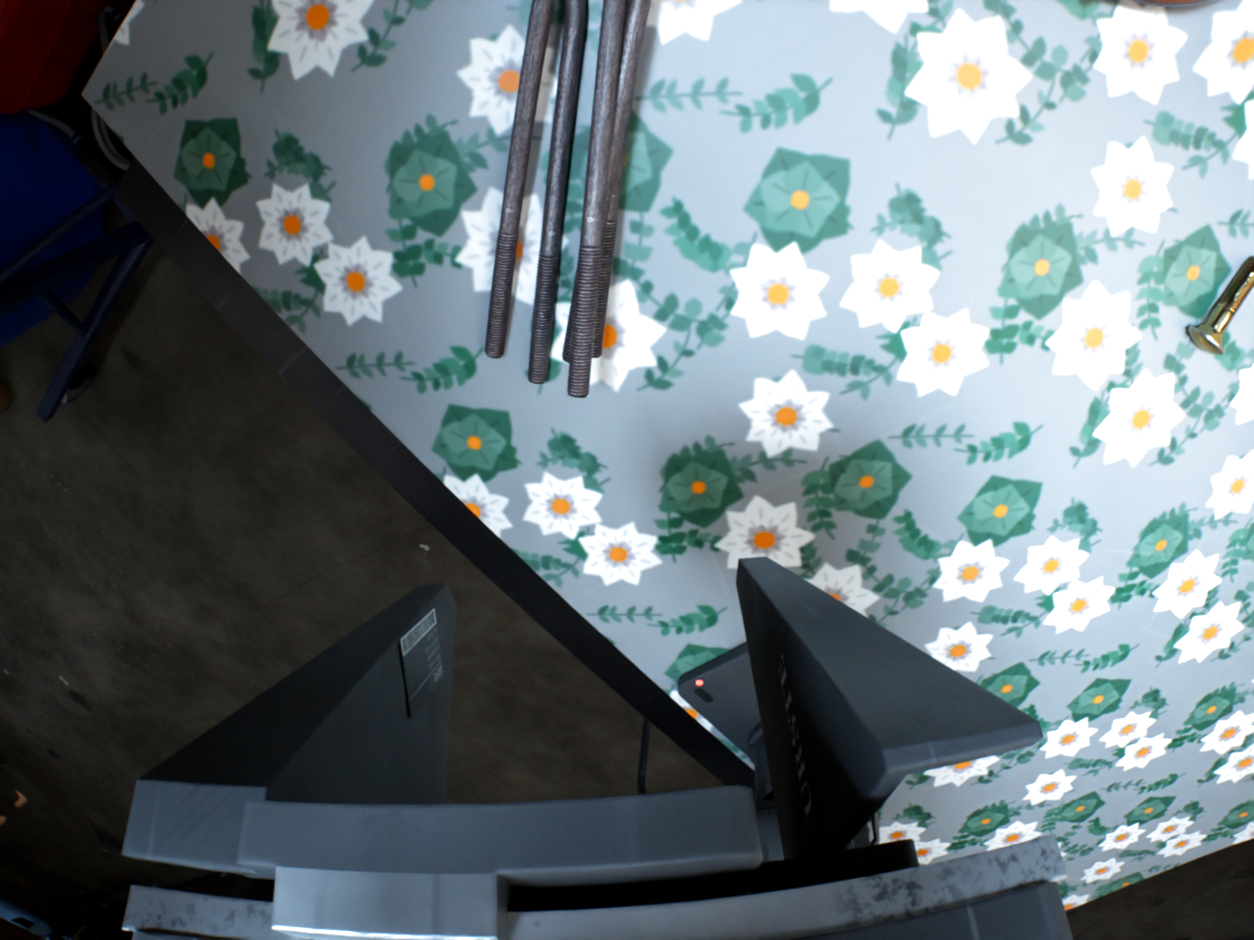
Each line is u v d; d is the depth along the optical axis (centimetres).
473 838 6.4
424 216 33.9
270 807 6.6
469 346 37.2
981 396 35.7
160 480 144.0
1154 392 34.3
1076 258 31.4
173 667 178.2
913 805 53.7
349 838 6.4
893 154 30.3
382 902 6.0
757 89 29.6
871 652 10.0
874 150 30.3
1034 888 6.0
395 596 152.7
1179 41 25.4
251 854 6.2
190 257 36.2
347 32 29.5
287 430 133.8
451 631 16.6
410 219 34.0
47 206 96.8
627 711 163.7
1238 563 39.2
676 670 47.6
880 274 33.2
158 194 34.3
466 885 6.1
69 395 121.9
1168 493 37.3
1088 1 25.3
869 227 32.1
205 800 7.1
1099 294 32.1
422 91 30.8
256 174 33.3
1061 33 26.3
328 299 36.5
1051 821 54.5
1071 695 46.2
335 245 35.0
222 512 146.4
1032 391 35.2
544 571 44.3
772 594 13.5
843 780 8.7
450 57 29.9
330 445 134.5
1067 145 28.8
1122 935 218.9
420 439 40.4
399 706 12.2
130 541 155.1
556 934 6.2
